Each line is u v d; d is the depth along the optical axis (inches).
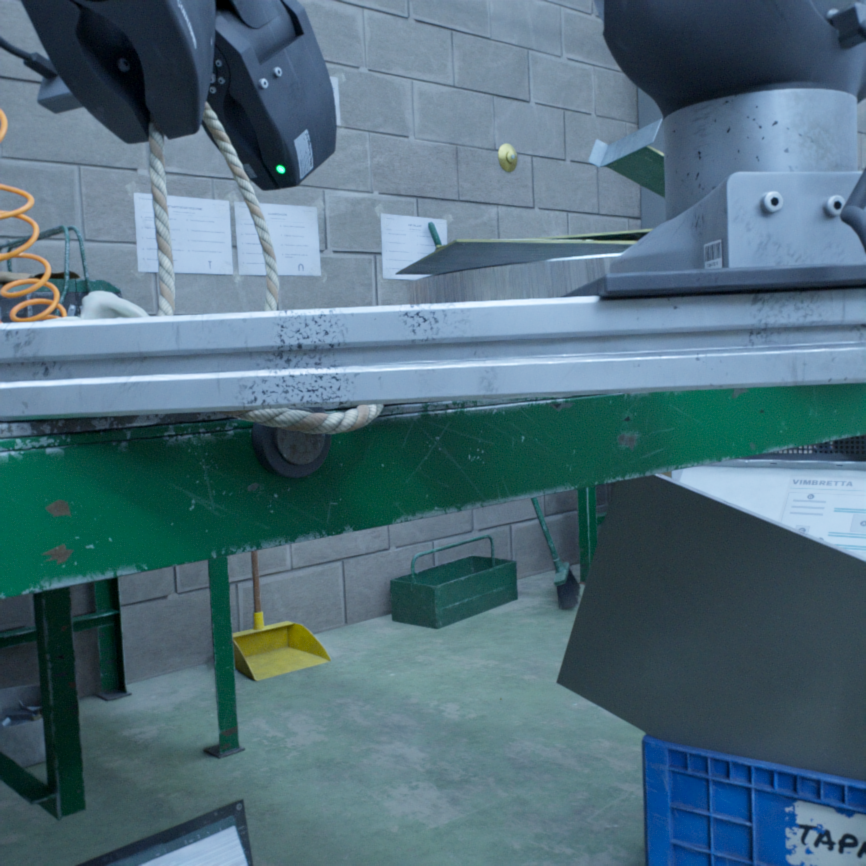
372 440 16.17
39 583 12.62
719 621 56.87
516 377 12.14
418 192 136.67
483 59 144.36
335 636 125.46
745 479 70.16
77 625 104.34
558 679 63.47
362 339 12.13
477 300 26.11
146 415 13.54
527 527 153.08
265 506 14.84
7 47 23.31
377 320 12.11
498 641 120.07
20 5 100.58
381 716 96.76
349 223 128.89
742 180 11.68
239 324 12.13
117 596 105.92
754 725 56.34
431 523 139.86
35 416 12.27
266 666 113.71
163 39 18.13
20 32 100.64
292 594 124.41
